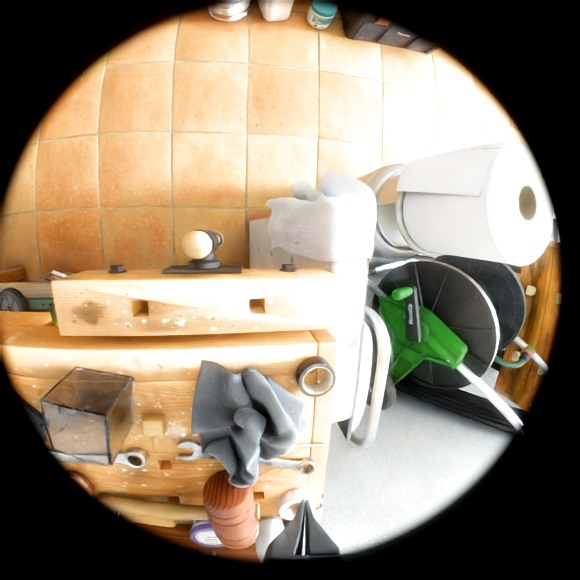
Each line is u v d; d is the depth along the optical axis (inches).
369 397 32.27
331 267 17.20
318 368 13.30
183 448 13.13
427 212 19.61
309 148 43.07
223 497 11.75
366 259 17.92
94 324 11.13
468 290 22.16
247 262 45.49
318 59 40.11
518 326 25.72
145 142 38.98
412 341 25.73
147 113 38.06
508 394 31.51
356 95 42.26
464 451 25.94
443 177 17.38
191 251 10.94
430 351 25.31
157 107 38.11
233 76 38.82
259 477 14.30
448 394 34.22
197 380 12.18
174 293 11.42
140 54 35.56
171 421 12.69
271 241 30.58
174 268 12.94
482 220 14.74
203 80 38.28
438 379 26.36
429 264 25.26
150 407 12.36
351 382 19.69
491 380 40.42
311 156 43.40
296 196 25.95
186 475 13.55
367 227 17.02
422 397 34.02
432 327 24.70
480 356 21.94
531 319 28.92
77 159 37.67
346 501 21.40
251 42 37.93
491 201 13.95
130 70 35.97
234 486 12.40
